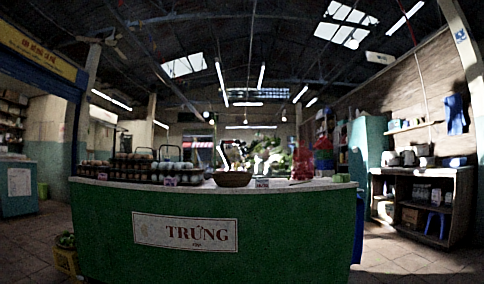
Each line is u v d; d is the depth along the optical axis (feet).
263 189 3.505
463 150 4.186
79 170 3.727
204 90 36.626
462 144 4.242
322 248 3.358
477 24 8.122
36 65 6.068
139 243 3.314
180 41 21.397
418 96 6.525
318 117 17.033
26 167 6.170
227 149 35.300
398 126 7.568
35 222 5.439
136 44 7.960
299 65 29.590
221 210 3.451
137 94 31.009
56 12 9.971
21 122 10.200
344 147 13.939
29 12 8.099
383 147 8.742
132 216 3.383
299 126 26.188
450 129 4.668
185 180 3.723
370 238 6.276
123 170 3.738
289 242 3.379
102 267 3.221
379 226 7.312
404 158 6.668
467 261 2.474
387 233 6.336
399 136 7.959
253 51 32.811
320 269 3.297
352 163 10.121
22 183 5.778
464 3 7.522
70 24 11.470
